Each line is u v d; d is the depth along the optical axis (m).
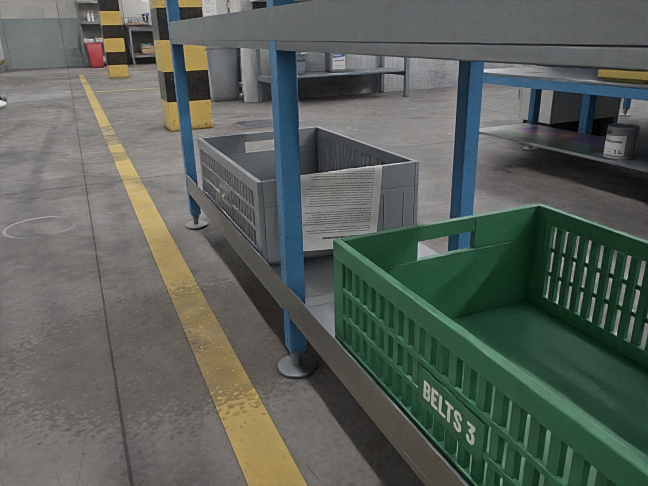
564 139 2.513
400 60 5.895
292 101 0.922
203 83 3.870
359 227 1.296
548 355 0.858
